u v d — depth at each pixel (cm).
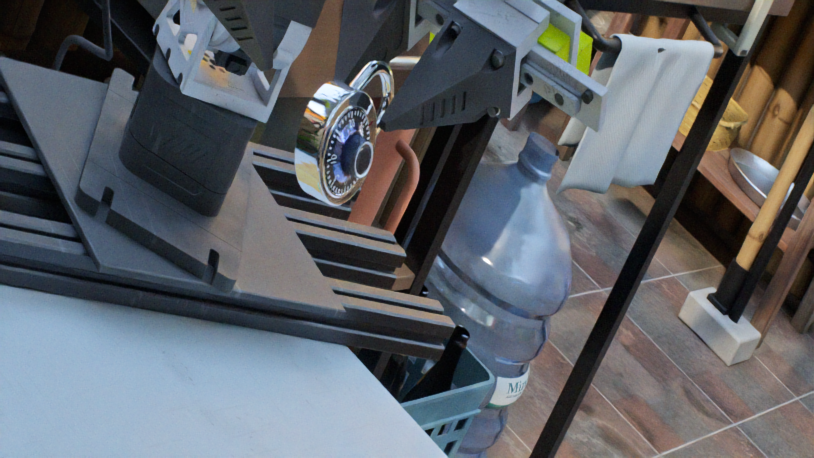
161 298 135.0
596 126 98.0
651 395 391.9
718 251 488.7
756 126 489.2
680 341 424.6
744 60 297.3
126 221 132.7
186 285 133.2
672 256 465.4
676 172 304.1
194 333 136.4
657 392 394.9
